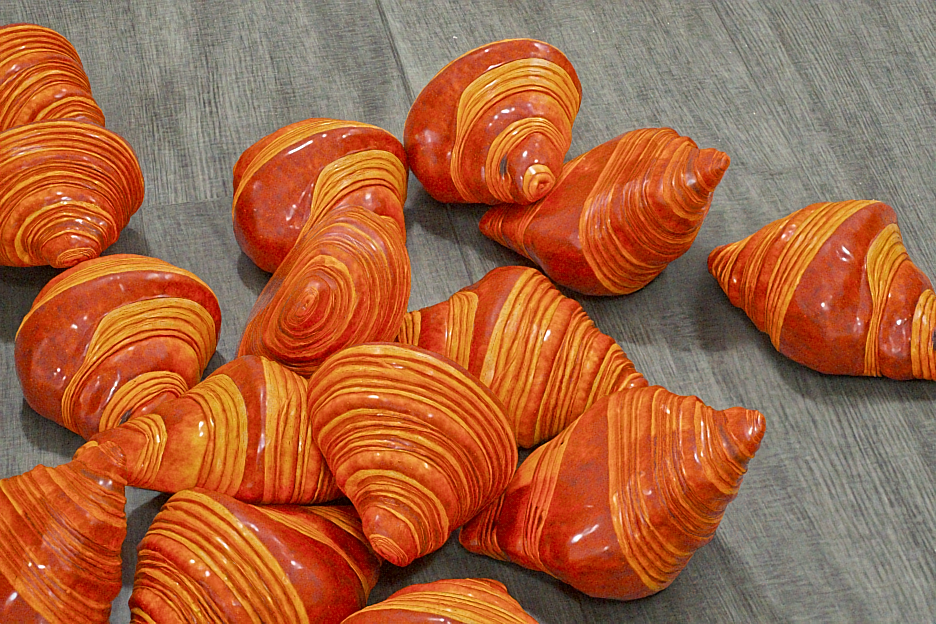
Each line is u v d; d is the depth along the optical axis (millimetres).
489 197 1187
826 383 1121
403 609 929
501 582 1023
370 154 1188
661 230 1133
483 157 1184
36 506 960
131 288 1091
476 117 1194
